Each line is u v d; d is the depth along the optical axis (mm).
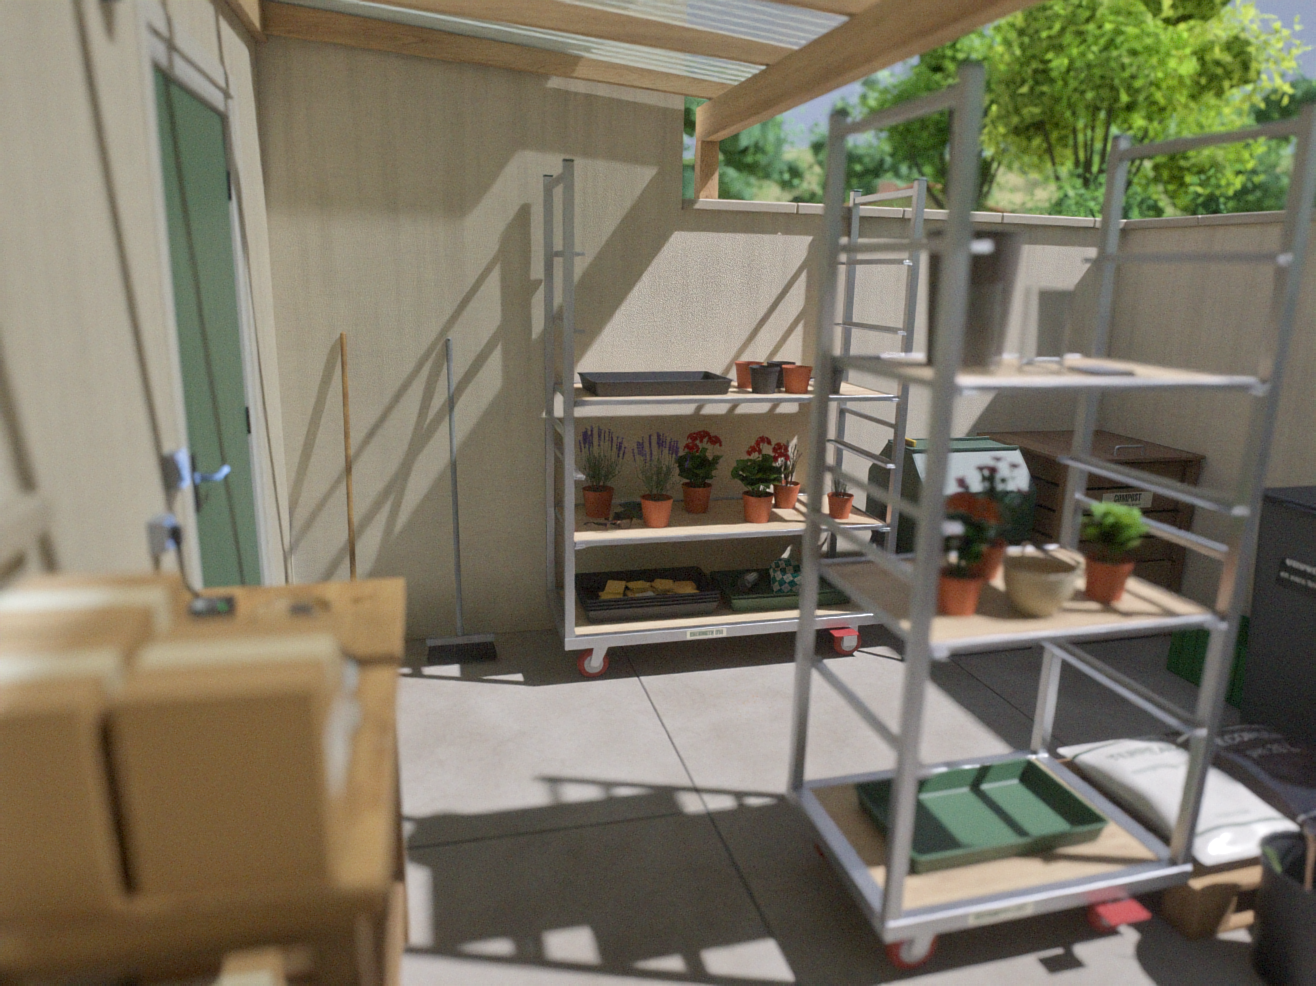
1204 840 2139
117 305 1653
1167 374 1936
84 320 1489
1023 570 2008
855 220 3749
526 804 2615
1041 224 4015
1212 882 2096
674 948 2062
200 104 2391
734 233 3699
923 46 2057
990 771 2395
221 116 2656
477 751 2899
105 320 1588
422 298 3454
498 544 3761
